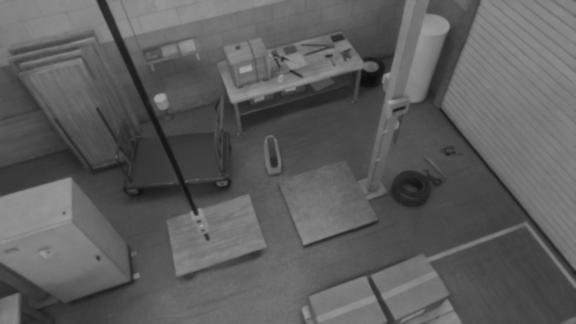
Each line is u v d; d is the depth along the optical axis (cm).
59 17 369.2
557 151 340.1
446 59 460.4
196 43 427.4
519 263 367.5
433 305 317.0
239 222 393.3
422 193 402.2
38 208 279.5
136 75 159.0
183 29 420.2
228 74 452.0
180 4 398.3
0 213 278.3
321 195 413.5
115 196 432.7
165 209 419.9
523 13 331.9
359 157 449.8
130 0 378.9
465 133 454.3
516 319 338.1
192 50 419.6
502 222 393.3
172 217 413.6
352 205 404.7
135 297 364.4
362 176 434.0
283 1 434.1
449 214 401.3
